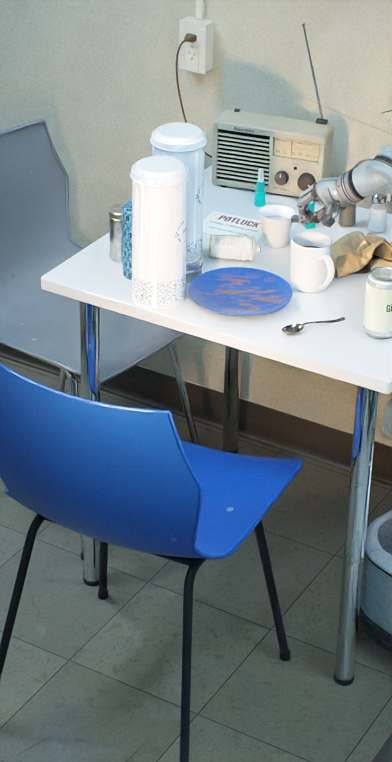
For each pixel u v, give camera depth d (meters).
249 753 3.078
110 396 4.212
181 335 3.592
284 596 3.499
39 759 3.050
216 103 3.702
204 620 3.422
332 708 3.193
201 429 4.082
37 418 2.718
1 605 3.449
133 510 2.738
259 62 3.599
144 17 3.706
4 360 4.362
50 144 3.732
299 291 3.123
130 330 3.574
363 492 3.029
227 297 3.080
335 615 3.447
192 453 3.147
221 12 3.596
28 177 3.720
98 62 3.824
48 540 3.656
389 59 3.432
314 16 3.481
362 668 3.300
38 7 3.848
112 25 3.760
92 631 3.381
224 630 3.395
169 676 3.264
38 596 3.479
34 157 3.716
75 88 3.891
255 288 3.116
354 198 3.018
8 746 3.079
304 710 3.186
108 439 2.664
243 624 3.413
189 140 3.072
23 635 3.364
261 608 3.462
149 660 3.305
